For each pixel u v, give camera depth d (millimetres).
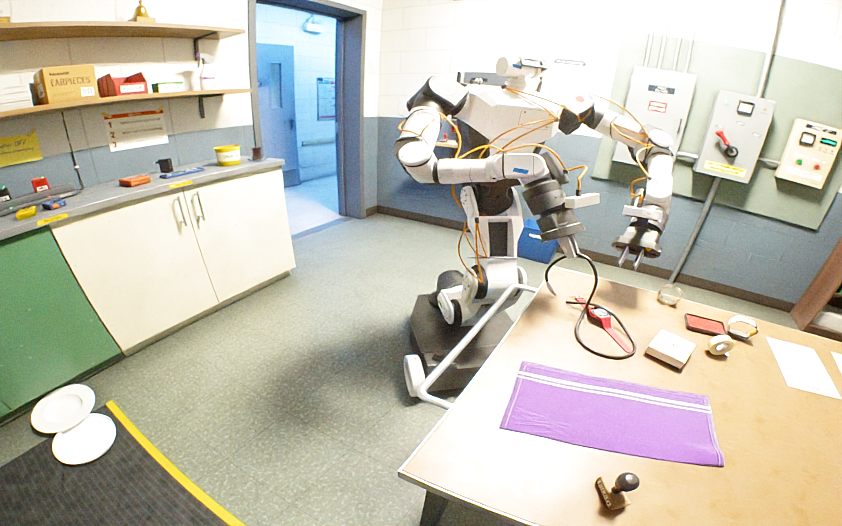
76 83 906
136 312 1335
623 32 1704
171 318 1507
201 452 1009
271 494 907
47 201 973
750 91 1534
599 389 568
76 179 1213
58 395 1060
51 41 847
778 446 417
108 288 1192
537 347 680
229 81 1659
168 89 1290
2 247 792
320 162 4783
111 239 1148
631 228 831
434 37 2278
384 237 2879
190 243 1482
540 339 704
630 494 377
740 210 1935
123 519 710
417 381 1262
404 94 2657
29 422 931
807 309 1808
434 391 1399
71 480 775
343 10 2033
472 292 1165
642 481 395
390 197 3282
